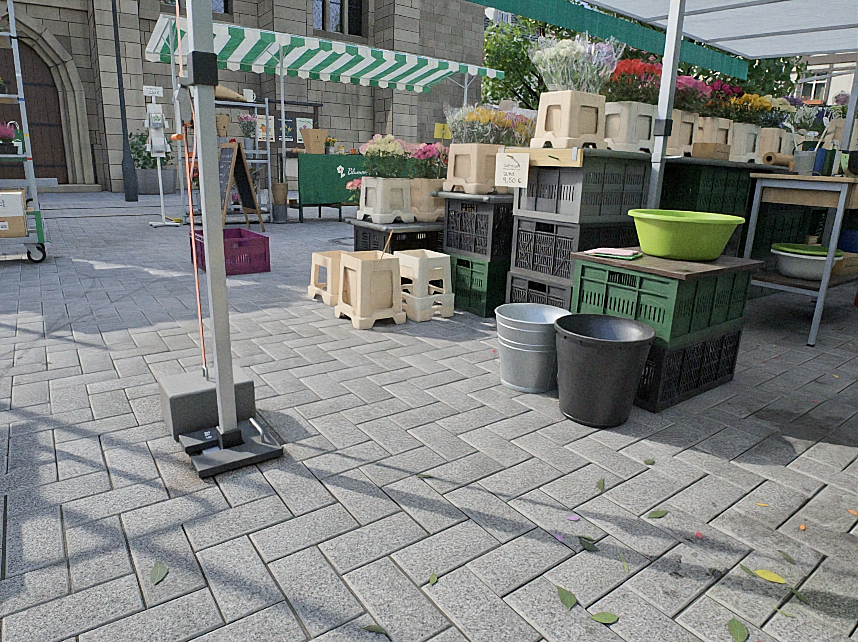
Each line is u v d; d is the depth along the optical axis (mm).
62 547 1074
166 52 6895
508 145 3145
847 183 2351
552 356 1893
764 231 3415
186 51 6926
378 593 1000
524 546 1140
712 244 1850
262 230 6024
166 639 876
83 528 1135
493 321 2824
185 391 1503
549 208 2429
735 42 6587
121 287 3282
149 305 2901
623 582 1050
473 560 1095
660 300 1733
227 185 5736
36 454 1411
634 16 5699
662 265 1780
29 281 3366
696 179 2802
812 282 2637
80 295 3063
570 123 2435
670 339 1725
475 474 1407
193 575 1021
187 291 3241
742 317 2035
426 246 3747
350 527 1183
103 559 1048
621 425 1706
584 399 1661
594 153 2190
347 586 1020
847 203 2385
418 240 3695
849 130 3526
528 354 1877
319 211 7835
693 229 1818
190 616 926
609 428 1683
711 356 1961
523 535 1176
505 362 1949
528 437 1612
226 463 1361
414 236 3668
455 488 1349
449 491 1337
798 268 2686
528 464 1464
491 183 2921
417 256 2994
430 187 3351
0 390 1784
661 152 2289
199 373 1634
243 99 6481
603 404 1645
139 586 993
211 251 1302
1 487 1257
